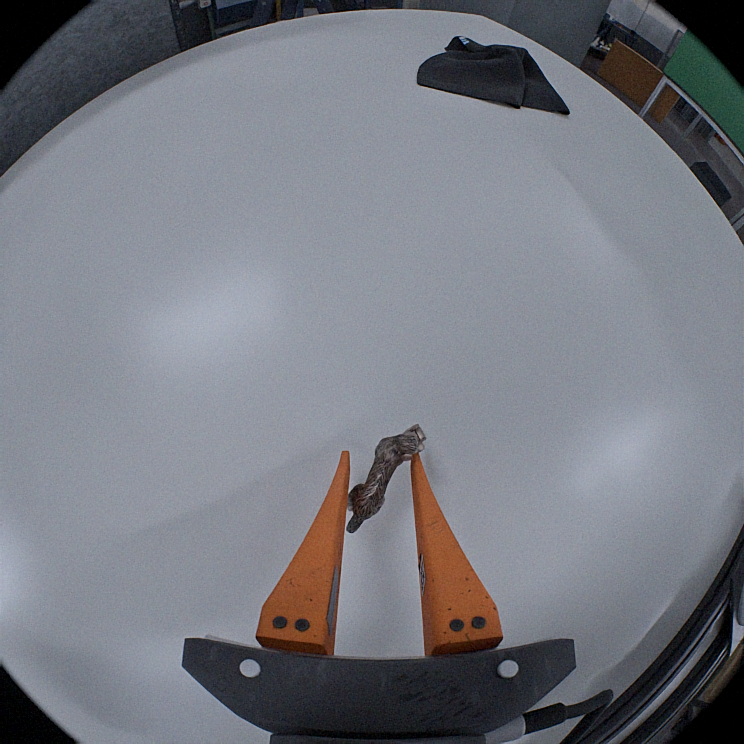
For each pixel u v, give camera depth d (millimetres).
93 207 240
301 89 300
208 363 207
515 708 51
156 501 180
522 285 239
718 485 207
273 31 379
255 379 206
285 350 213
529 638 170
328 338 217
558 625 173
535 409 214
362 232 241
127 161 259
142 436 190
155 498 180
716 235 320
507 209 261
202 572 171
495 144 289
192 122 278
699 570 182
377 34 378
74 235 230
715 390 235
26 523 157
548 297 239
